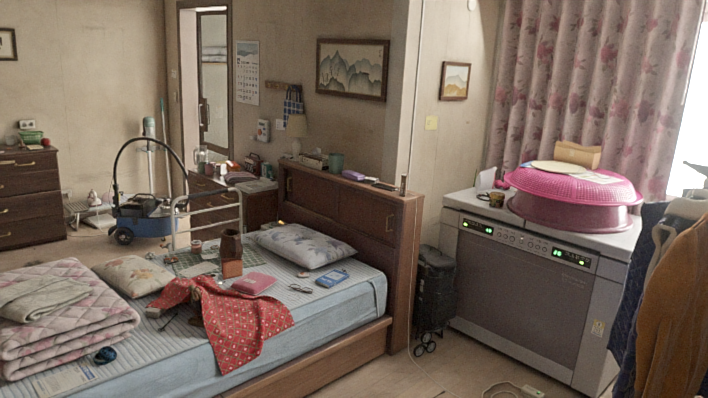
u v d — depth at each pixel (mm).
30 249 4050
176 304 2297
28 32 4083
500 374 2793
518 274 2783
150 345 1969
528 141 3332
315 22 3264
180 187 5204
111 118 4741
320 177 3112
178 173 5184
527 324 2792
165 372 1880
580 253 2490
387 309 2866
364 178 2955
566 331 2626
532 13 3188
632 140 2842
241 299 2357
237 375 2142
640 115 2806
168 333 2062
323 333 2482
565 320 2620
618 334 2149
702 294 1446
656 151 2767
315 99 3391
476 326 3046
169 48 4879
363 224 2937
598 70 2912
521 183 2706
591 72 3027
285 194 3486
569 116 3086
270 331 2209
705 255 1407
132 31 4678
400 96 2845
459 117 3291
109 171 4850
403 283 2818
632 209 2982
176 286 2260
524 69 3291
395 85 2858
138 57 4778
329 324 2495
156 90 4983
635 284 2054
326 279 2596
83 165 4664
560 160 2977
